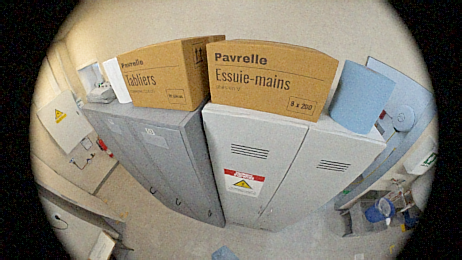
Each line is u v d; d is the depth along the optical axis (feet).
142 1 1.674
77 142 4.195
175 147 1.484
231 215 4.028
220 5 1.674
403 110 3.340
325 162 1.422
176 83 1.183
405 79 3.316
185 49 0.980
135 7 1.765
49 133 2.822
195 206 3.277
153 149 1.703
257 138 1.459
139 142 1.711
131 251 3.832
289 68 1.001
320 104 1.101
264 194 2.337
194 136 1.443
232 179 2.224
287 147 1.429
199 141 1.592
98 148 5.879
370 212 3.287
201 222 5.379
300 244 4.441
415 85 2.721
